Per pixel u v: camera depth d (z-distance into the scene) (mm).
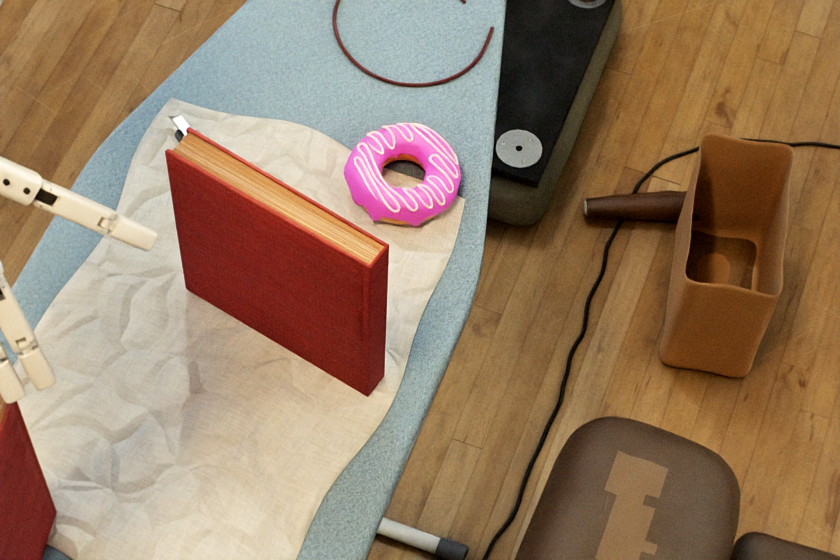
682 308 2376
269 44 1679
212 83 1652
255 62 1667
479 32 1697
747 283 2597
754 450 2456
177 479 1438
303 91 1651
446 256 1561
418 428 1480
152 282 1534
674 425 2471
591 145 2715
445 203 1563
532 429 2459
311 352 1480
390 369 1499
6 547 1289
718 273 2602
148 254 1549
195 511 1424
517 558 1748
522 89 2599
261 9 1701
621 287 2585
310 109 1641
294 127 1627
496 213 2588
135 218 1568
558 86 2604
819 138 2740
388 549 2357
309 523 1422
